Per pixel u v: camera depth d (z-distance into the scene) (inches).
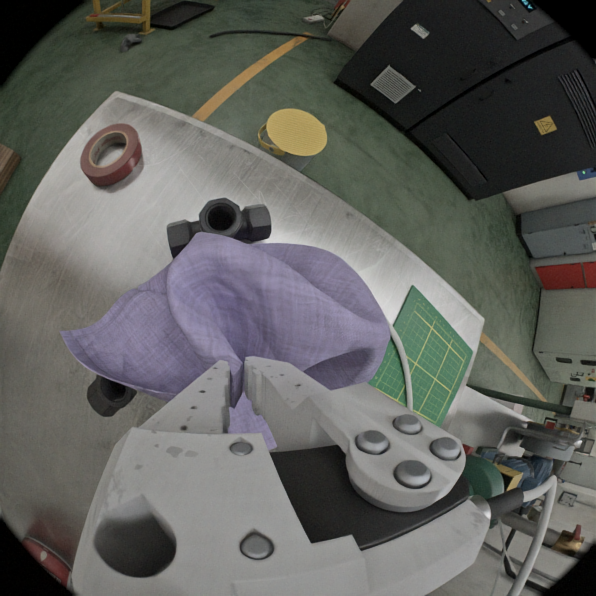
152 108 6.76
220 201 6.33
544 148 32.30
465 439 29.03
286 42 43.92
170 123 7.13
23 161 21.03
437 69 32.05
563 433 26.02
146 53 30.01
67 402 5.62
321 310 4.02
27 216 4.84
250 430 7.86
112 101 5.93
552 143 29.36
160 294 6.85
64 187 5.56
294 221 9.05
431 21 21.01
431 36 24.63
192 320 4.20
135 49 28.40
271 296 4.27
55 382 5.47
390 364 10.47
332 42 49.70
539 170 38.68
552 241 69.19
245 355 5.53
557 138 27.14
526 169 41.56
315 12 48.06
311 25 47.15
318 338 4.03
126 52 27.52
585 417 18.82
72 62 20.41
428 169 59.52
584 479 62.71
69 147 5.40
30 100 17.06
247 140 41.06
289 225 8.98
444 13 17.70
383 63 36.77
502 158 44.10
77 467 5.37
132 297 6.53
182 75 34.76
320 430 2.13
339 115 48.96
